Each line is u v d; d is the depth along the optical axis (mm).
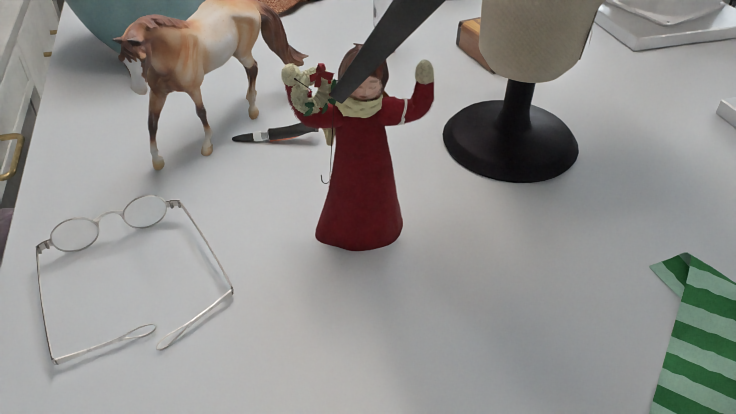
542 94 679
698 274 446
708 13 812
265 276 462
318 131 583
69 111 634
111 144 590
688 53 763
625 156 591
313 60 730
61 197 529
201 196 533
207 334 420
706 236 506
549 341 421
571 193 546
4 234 1095
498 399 386
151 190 538
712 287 440
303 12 837
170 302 441
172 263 471
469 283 461
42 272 461
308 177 556
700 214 527
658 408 381
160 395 384
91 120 622
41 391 384
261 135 593
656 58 751
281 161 574
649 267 477
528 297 451
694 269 449
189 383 391
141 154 579
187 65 505
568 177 564
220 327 425
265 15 592
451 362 407
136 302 441
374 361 406
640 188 553
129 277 459
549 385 394
